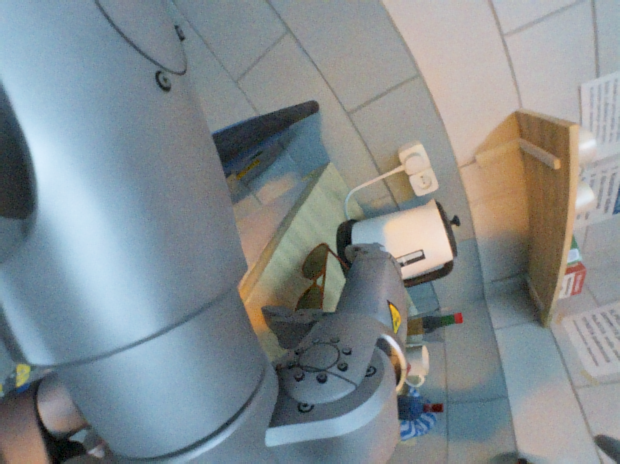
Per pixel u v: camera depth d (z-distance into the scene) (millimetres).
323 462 53
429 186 500
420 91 395
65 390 158
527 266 592
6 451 87
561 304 514
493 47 284
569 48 224
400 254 383
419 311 898
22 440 100
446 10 269
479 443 414
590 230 429
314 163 587
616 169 308
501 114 363
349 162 560
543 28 224
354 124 489
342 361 73
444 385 611
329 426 53
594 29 187
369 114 463
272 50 405
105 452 272
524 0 208
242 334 53
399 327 123
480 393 518
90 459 135
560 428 313
